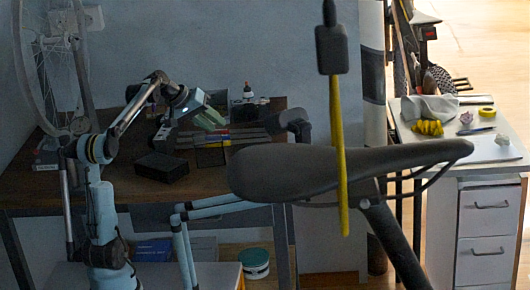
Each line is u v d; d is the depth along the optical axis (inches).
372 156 31.86
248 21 89.79
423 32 116.43
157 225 75.08
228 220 74.41
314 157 32.62
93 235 60.57
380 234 33.62
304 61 92.08
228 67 92.89
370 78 94.58
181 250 58.26
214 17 89.70
